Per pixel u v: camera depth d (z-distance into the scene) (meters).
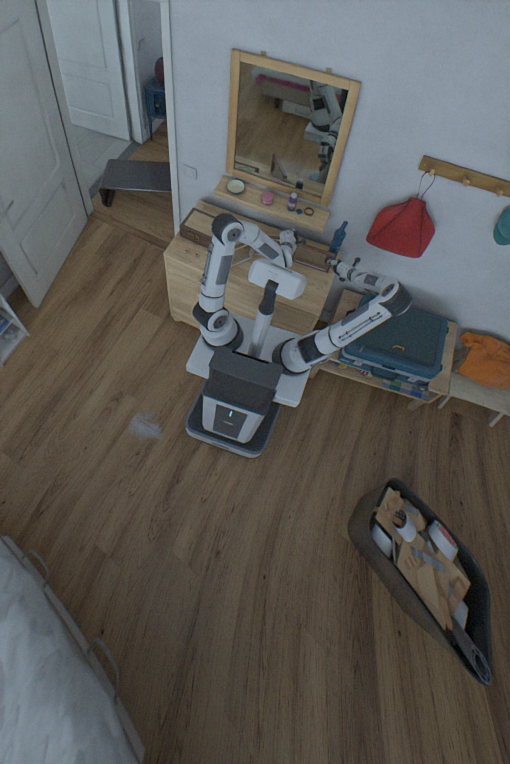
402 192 1.933
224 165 2.416
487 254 1.857
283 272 1.235
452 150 1.684
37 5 2.478
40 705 1.175
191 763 1.399
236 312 2.381
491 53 1.389
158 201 3.765
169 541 1.750
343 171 2.041
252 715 1.444
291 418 2.269
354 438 2.115
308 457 2.055
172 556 1.707
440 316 2.054
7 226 2.469
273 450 2.110
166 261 2.402
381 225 1.993
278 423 2.250
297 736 1.425
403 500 1.601
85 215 3.525
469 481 1.886
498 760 1.435
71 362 2.608
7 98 2.325
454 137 1.649
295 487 1.925
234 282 2.201
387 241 2.023
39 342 2.713
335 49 1.723
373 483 1.906
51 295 3.026
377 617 1.578
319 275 2.204
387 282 1.448
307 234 2.409
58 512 1.842
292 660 1.509
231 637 1.540
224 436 1.991
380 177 1.952
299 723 1.438
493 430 2.054
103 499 1.898
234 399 1.529
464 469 1.924
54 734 1.151
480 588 1.386
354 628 1.559
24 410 2.300
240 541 1.744
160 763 1.401
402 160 1.842
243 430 1.767
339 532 1.755
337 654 1.520
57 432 2.201
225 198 2.370
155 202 3.756
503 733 1.463
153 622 1.568
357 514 1.691
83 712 1.181
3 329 2.452
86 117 4.418
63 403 2.365
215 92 2.157
